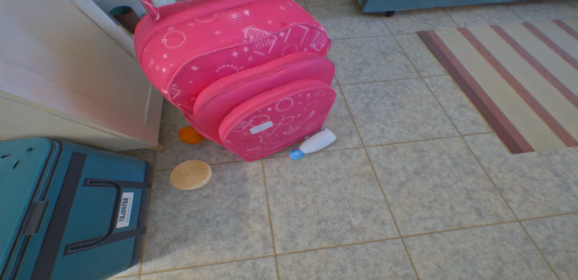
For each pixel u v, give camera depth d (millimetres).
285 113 346
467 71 785
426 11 981
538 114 689
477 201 559
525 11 979
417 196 565
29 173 323
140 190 535
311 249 506
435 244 509
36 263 296
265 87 303
